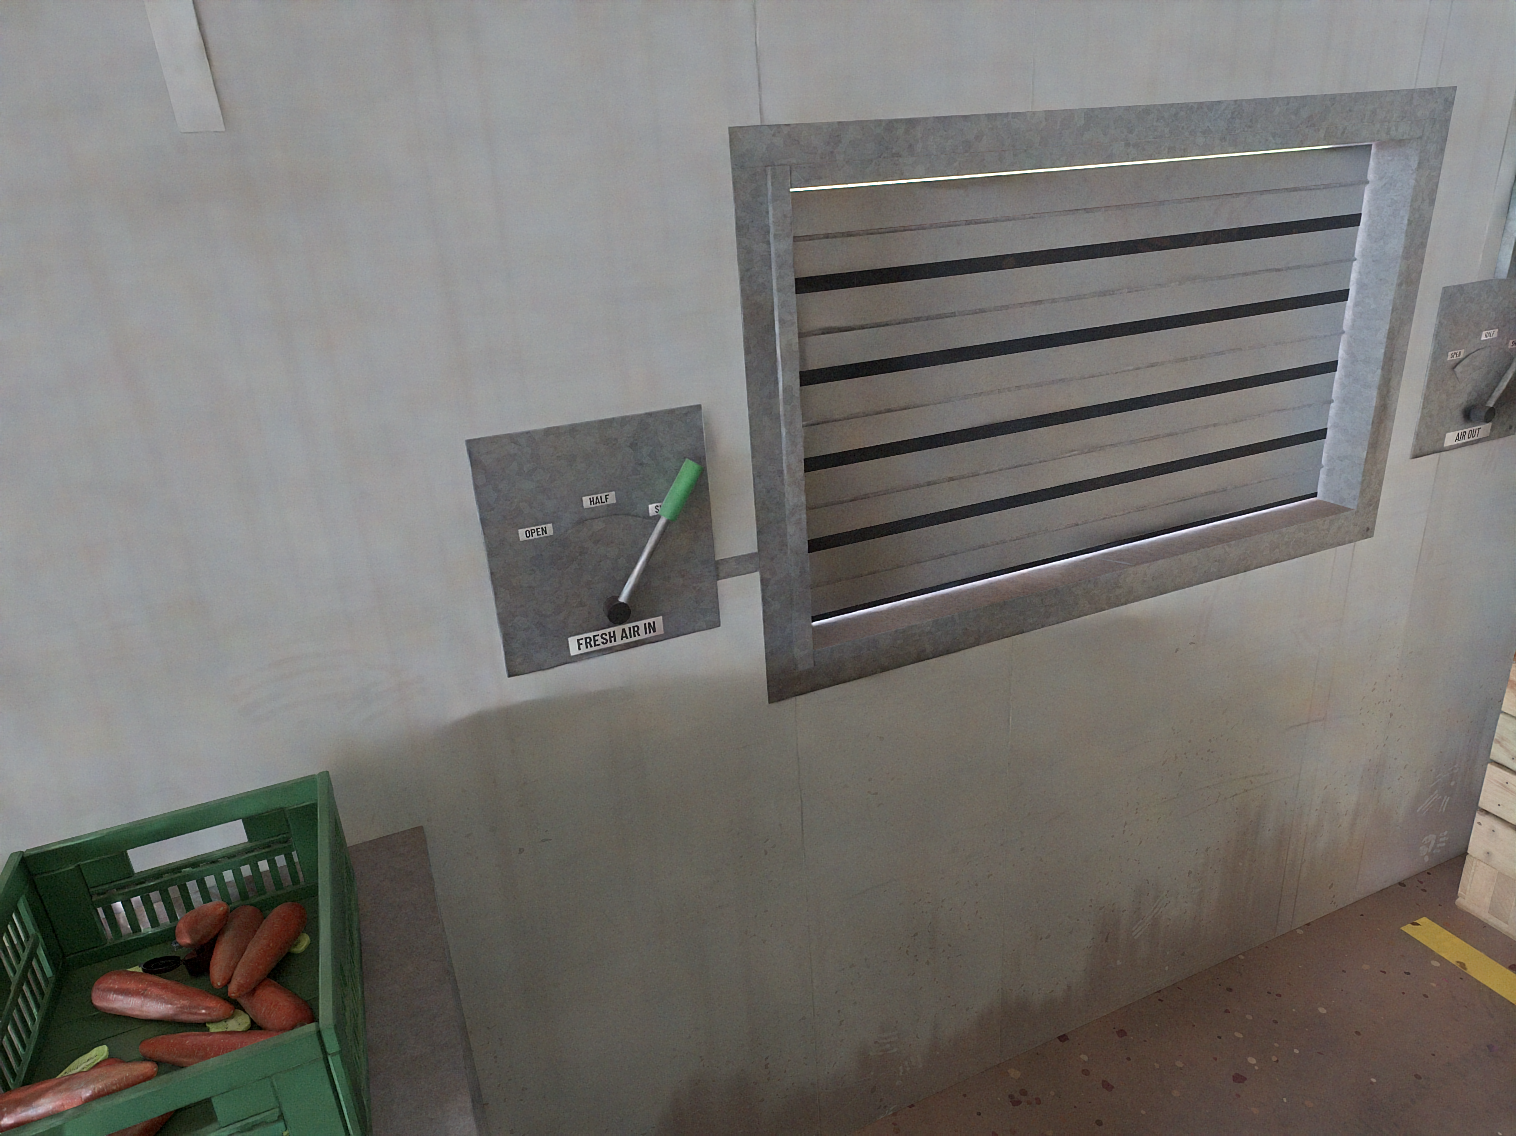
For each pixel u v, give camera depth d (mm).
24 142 918
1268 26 1439
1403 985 2090
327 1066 783
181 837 1173
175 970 1051
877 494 1499
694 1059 1624
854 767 1566
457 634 1231
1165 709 1829
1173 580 1723
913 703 1574
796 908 1611
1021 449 1587
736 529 1345
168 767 1142
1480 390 1895
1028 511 1634
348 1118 803
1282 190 1633
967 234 1423
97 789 1119
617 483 1248
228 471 1070
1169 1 1359
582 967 1472
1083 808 1824
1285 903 2201
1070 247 1501
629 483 1254
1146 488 1726
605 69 1096
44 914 1031
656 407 1243
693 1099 1651
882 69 1225
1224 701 1892
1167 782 1900
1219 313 1665
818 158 1223
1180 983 2125
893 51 1223
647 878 1470
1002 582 1635
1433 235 1716
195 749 1148
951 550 1594
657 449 1255
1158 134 1416
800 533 1374
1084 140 1370
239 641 1130
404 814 1279
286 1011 934
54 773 1096
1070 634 1668
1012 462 1588
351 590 1162
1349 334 1794
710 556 1335
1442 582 2056
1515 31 1640
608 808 1403
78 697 1081
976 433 1539
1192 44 1396
